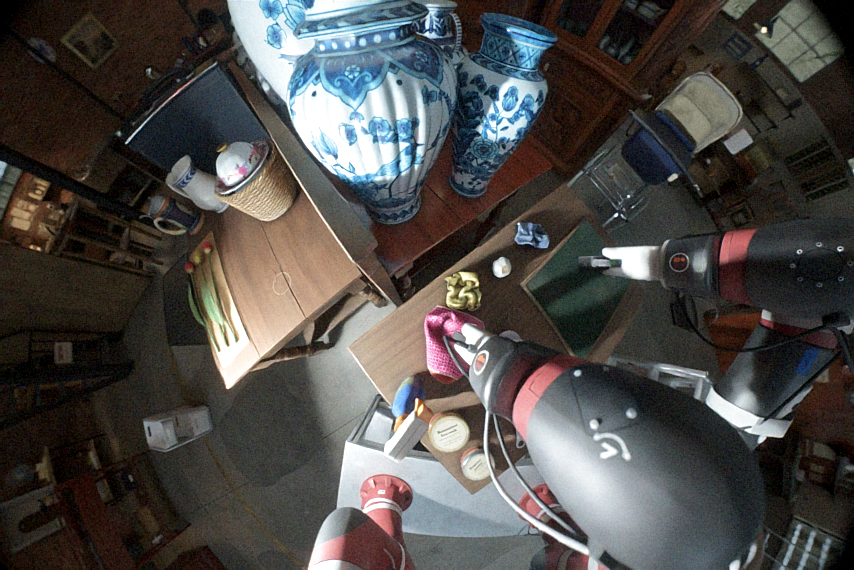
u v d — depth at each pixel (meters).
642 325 1.146
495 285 0.450
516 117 0.211
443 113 0.181
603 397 0.064
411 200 0.383
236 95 0.322
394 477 0.517
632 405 0.051
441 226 0.456
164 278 0.793
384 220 0.440
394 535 0.319
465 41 0.987
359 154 0.194
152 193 1.520
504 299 0.444
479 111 0.221
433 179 0.484
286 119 0.459
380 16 0.080
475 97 0.203
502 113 0.209
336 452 1.009
